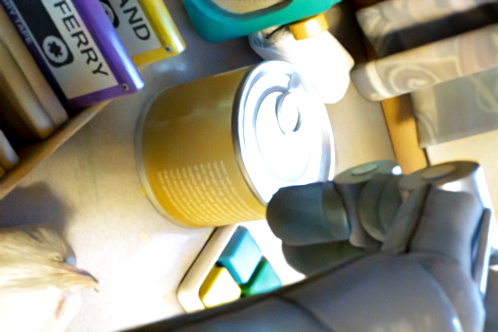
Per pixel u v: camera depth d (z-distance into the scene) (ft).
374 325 0.335
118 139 1.367
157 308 1.383
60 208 1.250
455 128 1.853
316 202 0.586
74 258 1.113
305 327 0.330
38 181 1.224
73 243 1.261
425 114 1.908
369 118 2.052
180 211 1.391
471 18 1.665
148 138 1.374
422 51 1.603
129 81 1.087
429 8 1.687
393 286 0.349
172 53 1.173
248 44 1.693
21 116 1.114
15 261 1.032
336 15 1.995
